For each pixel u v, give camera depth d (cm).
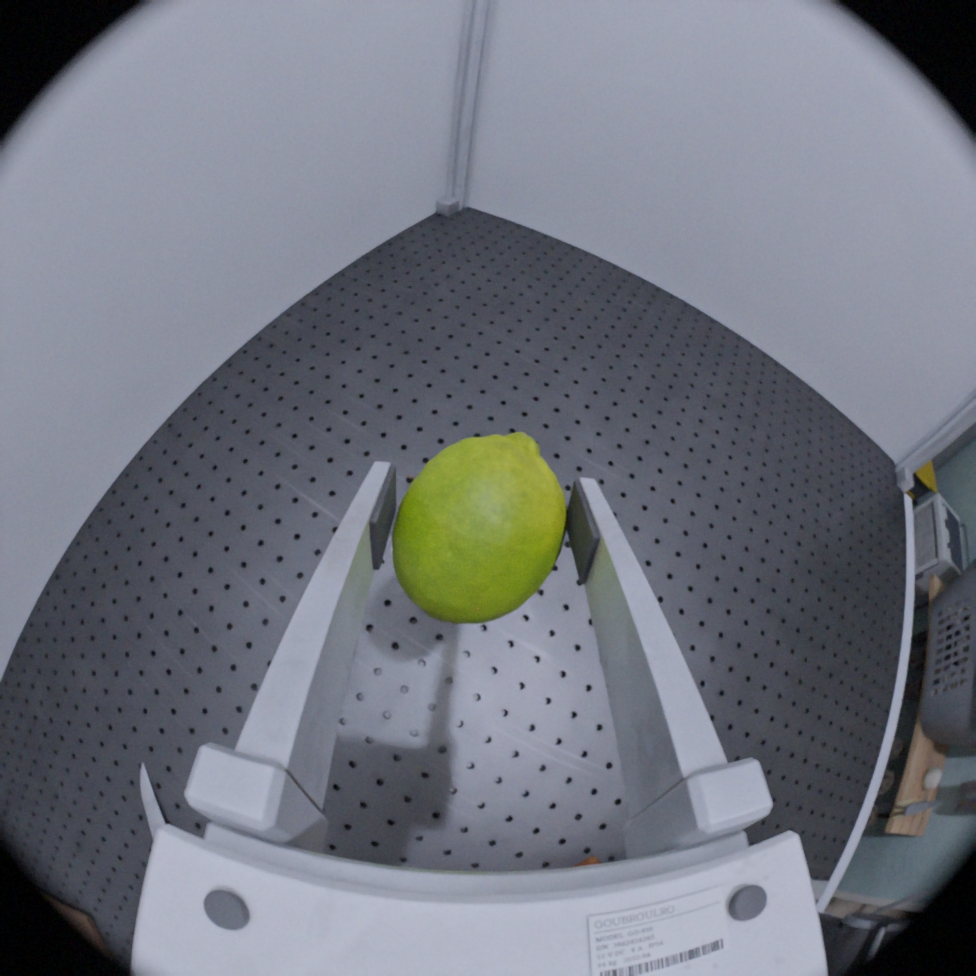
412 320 48.5
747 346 55.9
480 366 46.0
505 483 12.8
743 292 51.2
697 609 36.0
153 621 29.2
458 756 28.6
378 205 50.0
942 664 64.1
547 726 30.3
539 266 57.0
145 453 36.5
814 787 27.5
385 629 32.5
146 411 35.3
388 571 34.8
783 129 28.4
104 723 23.4
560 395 45.4
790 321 49.5
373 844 24.4
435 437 41.2
